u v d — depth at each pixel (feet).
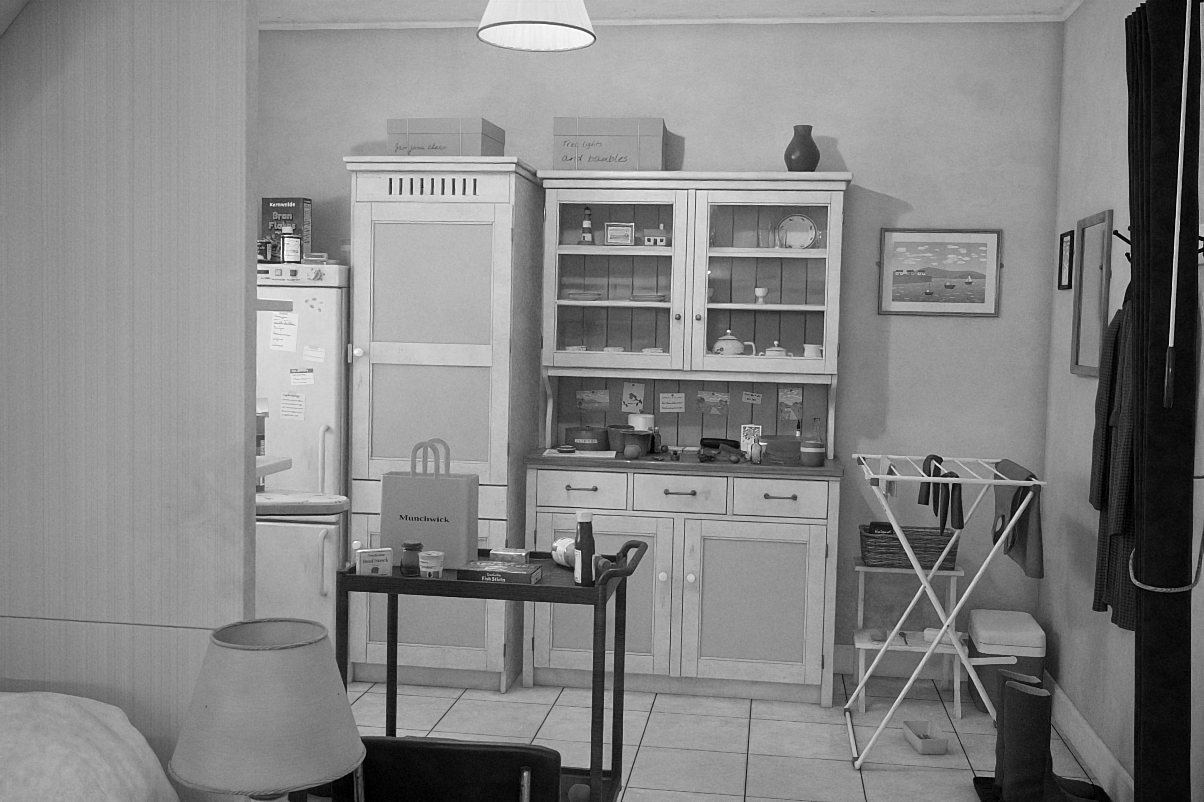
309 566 14.571
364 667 14.901
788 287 15.511
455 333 14.346
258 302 5.644
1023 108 15.085
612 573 9.349
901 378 15.485
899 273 15.401
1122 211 12.158
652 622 14.566
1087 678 12.913
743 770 12.226
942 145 15.247
